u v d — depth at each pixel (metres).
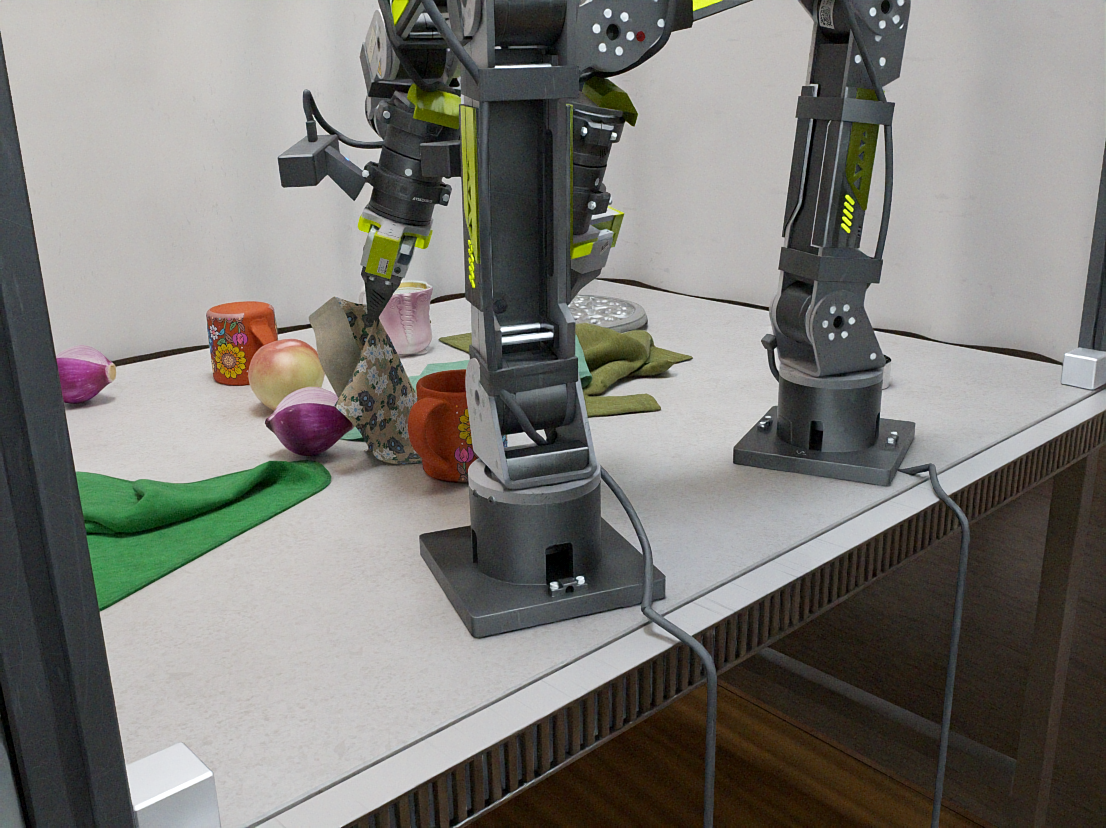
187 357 1.399
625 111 0.825
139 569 0.805
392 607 0.747
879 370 0.983
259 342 1.264
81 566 0.451
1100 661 1.452
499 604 0.716
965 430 1.072
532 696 0.645
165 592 0.775
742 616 0.748
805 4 0.919
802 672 1.654
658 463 1.002
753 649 0.767
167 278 1.417
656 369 1.260
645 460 1.010
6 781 0.458
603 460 1.012
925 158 1.379
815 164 0.935
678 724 1.905
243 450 1.057
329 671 0.670
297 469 0.960
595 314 1.496
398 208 0.930
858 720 1.581
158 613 0.745
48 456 0.432
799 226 0.959
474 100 0.688
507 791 0.622
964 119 1.317
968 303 1.371
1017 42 1.266
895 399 1.172
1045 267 1.304
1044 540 1.475
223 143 1.412
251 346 1.259
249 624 0.728
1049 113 1.260
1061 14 1.223
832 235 0.921
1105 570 1.419
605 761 1.809
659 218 1.726
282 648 0.697
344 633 0.714
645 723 1.910
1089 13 1.192
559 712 0.636
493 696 0.640
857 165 0.911
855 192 0.916
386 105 0.903
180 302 1.434
